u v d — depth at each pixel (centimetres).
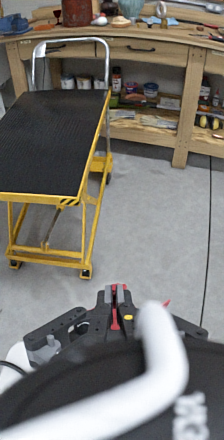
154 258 135.4
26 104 111.2
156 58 118.8
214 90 176.9
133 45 115.7
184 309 118.5
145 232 145.0
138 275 129.9
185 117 143.5
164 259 134.9
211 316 115.5
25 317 116.6
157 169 174.7
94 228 128.8
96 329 16.6
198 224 147.6
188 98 133.1
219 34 113.8
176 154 166.8
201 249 137.8
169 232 144.7
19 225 135.0
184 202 157.4
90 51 123.4
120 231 145.6
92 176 171.3
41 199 77.6
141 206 155.8
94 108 105.6
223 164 178.9
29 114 105.0
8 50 129.0
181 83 180.9
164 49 113.4
